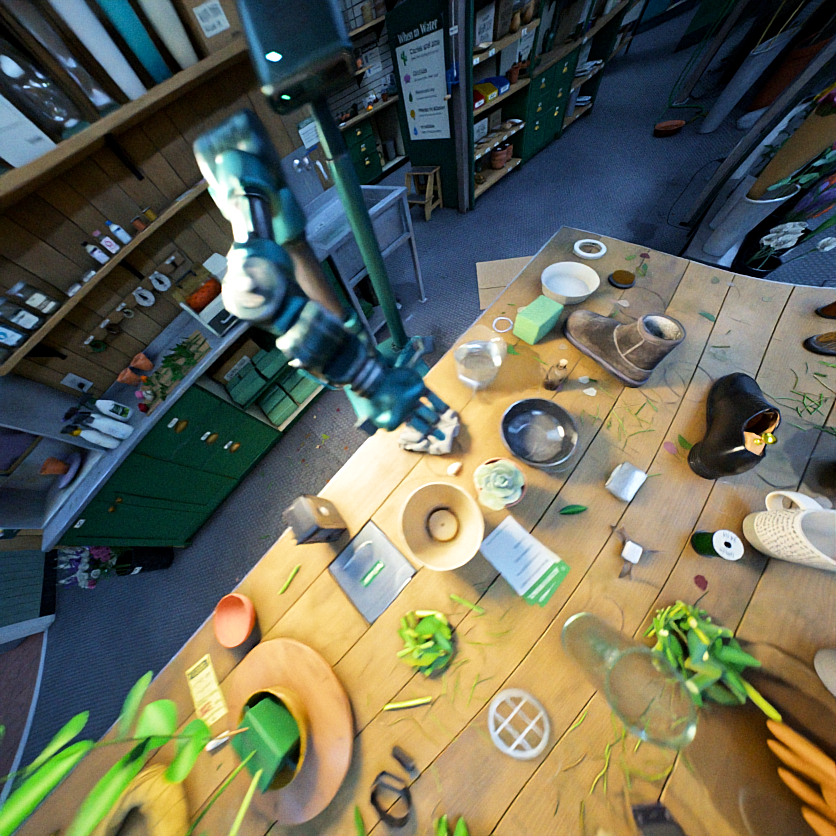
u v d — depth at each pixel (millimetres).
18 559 1943
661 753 290
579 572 426
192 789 422
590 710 333
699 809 268
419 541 498
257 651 488
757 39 2234
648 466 460
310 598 542
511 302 737
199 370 1131
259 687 454
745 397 384
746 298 525
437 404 347
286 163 1293
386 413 325
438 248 2404
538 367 623
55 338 996
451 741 369
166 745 471
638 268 656
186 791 424
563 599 416
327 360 298
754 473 389
